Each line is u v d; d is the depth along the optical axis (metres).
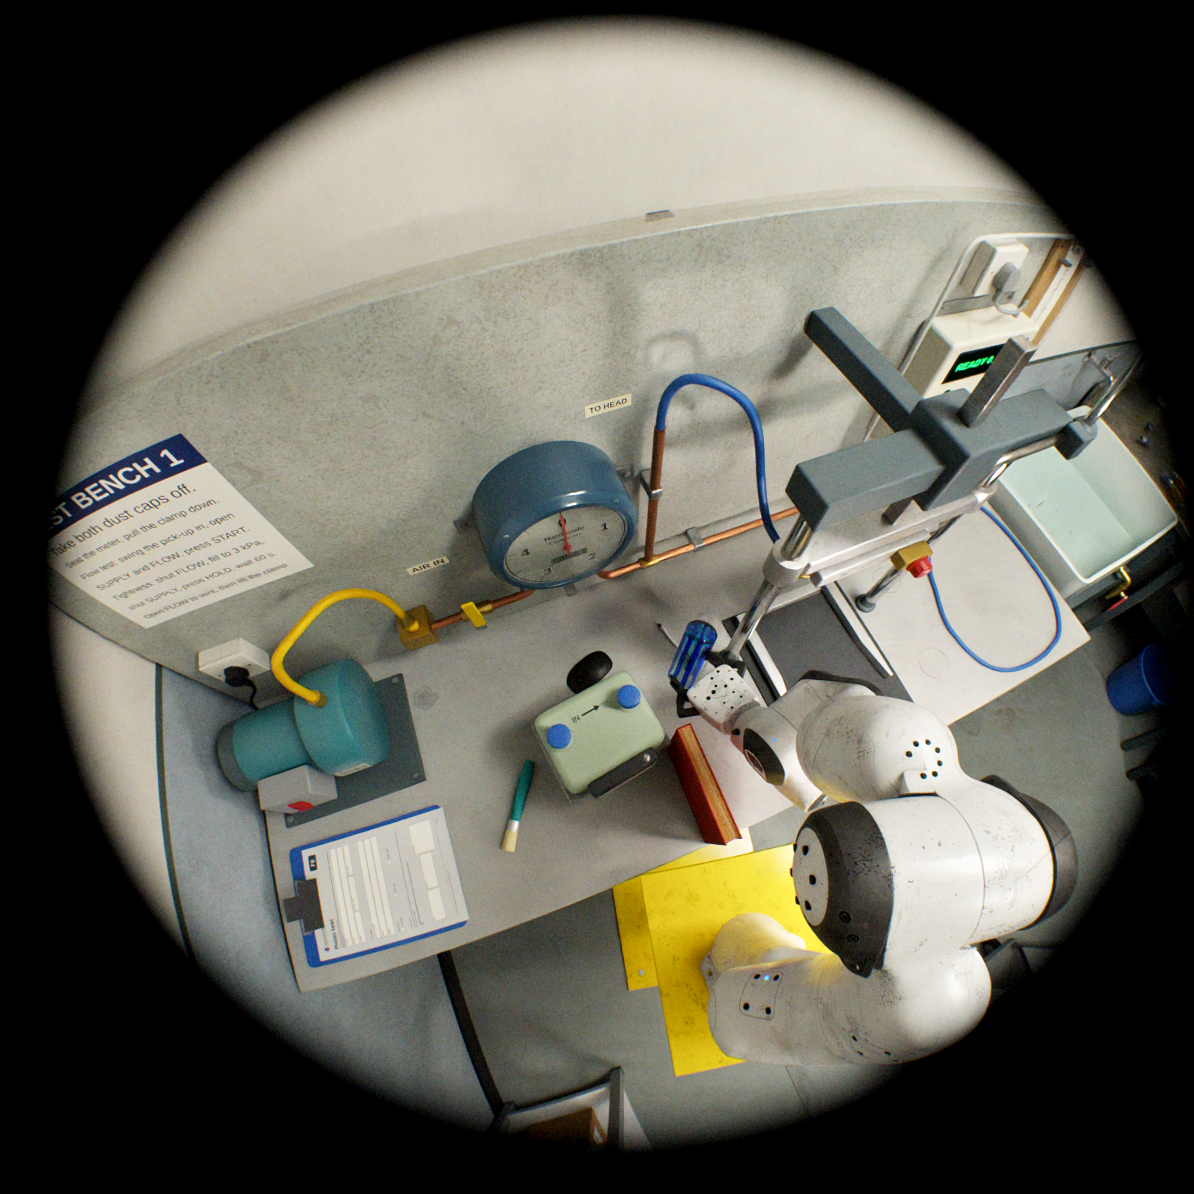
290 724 0.835
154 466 0.495
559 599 1.150
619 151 0.477
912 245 0.638
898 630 1.108
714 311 0.630
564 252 0.494
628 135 0.465
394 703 1.027
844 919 0.296
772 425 0.894
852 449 0.547
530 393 0.635
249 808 0.915
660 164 0.503
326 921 0.838
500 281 0.495
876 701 0.429
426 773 0.973
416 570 0.859
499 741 1.003
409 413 0.590
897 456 0.543
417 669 1.074
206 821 0.781
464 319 0.516
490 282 0.492
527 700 1.041
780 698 0.741
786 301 0.656
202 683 0.914
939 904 0.286
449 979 1.435
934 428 0.538
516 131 0.427
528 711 1.031
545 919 1.594
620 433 0.763
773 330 0.695
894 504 0.683
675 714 1.026
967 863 0.294
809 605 1.134
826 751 0.443
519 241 0.525
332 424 0.558
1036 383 1.284
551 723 0.833
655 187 0.524
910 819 0.323
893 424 0.621
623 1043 1.416
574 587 1.039
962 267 0.705
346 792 0.942
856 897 0.294
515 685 1.057
